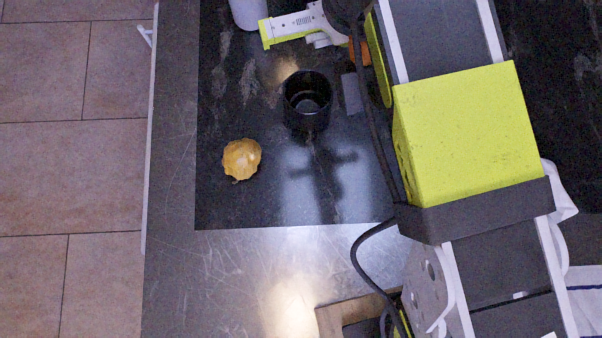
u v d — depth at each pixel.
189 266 0.658
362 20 0.271
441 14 0.223
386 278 0.660
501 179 0.215
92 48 1.736
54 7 1.780
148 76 1.710
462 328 0.211
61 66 1.713
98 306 1.487
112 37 1.750
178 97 0.728
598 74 0.755
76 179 1.598
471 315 0.211
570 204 0.644
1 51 1.724
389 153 0.710
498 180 0.215
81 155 1.622
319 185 0.694
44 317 1.474
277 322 0.640
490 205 0.213
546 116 0.733
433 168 0.213
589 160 0.714
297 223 0.677
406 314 0.340
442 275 0.210
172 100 0.727
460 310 0.210
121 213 1.570
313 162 0.703
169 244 0.666
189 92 0.731
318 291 0.653
